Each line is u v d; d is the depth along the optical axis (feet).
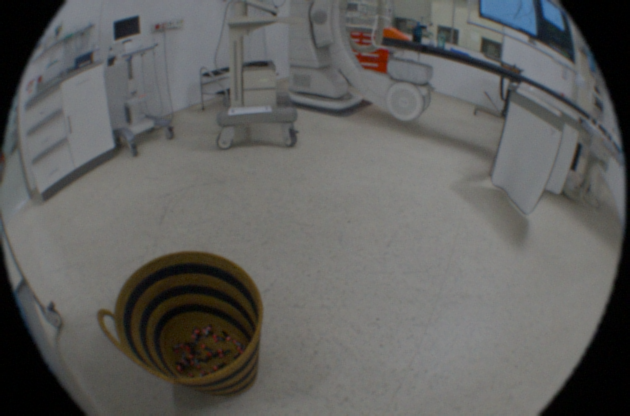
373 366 2.771
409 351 2.909
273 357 2.852
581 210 5.461
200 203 5.202
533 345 2.581
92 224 4.415
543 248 4.280
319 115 9.595
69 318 2.592
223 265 2.761
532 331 2.797
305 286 3.761
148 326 2.520
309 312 3.411
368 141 7.897
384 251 4.358
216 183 5.803
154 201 5.178
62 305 2.722
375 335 3.129
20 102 3.261
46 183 4.710
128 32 5.915
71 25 4.079
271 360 2.816
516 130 5.155
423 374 2.621
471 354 2.745
